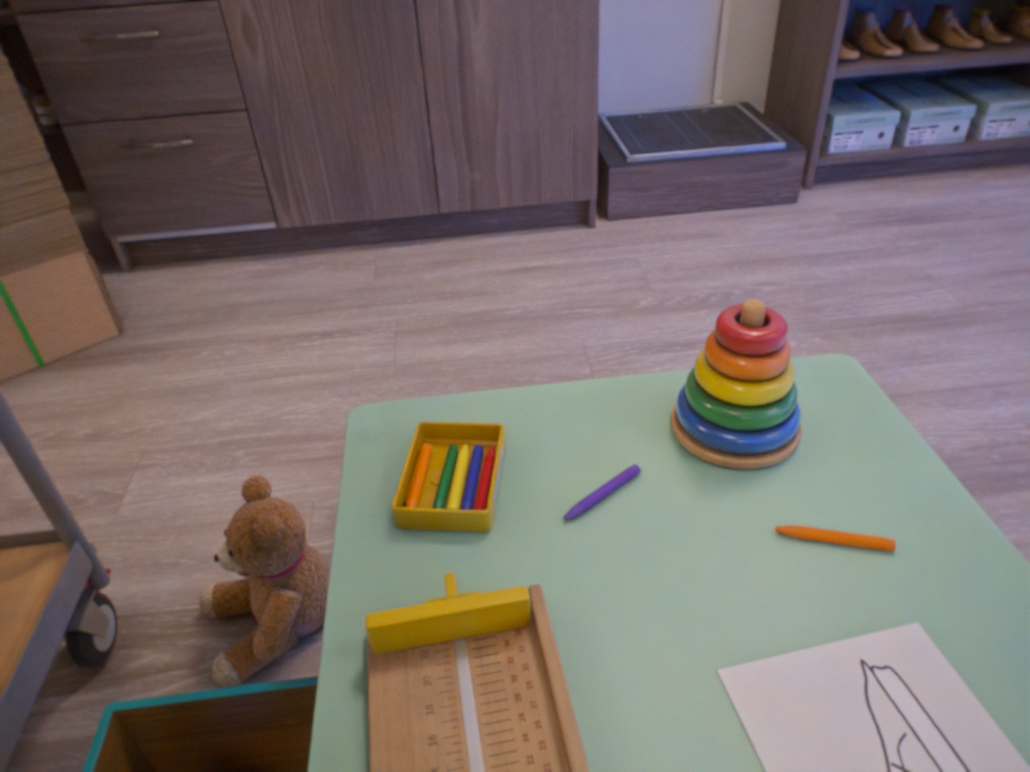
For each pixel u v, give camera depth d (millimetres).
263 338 1709
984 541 566
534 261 1946
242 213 1928
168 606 1117
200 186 1875
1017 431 1334
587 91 1842
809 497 611
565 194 1997
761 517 596
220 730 792
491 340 1655
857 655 494
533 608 507
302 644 1053
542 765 435
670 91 2389
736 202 2129
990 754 438
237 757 827
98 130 1769
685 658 499
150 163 1828
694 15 2261
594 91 1844
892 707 464
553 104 1852
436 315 1753
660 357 1571
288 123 1808
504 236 2074
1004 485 1231
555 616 531
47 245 1569
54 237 1570
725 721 463
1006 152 2276
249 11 1656
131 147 1758
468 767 436
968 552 558
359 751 459
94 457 1401
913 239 1941
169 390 1563
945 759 437
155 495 1311
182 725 778
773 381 612
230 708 770
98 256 2099
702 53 2330
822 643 503
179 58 1697
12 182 1485
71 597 909
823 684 478
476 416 716
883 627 511
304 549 1023
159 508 1284
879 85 2355
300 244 2050
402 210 1972
